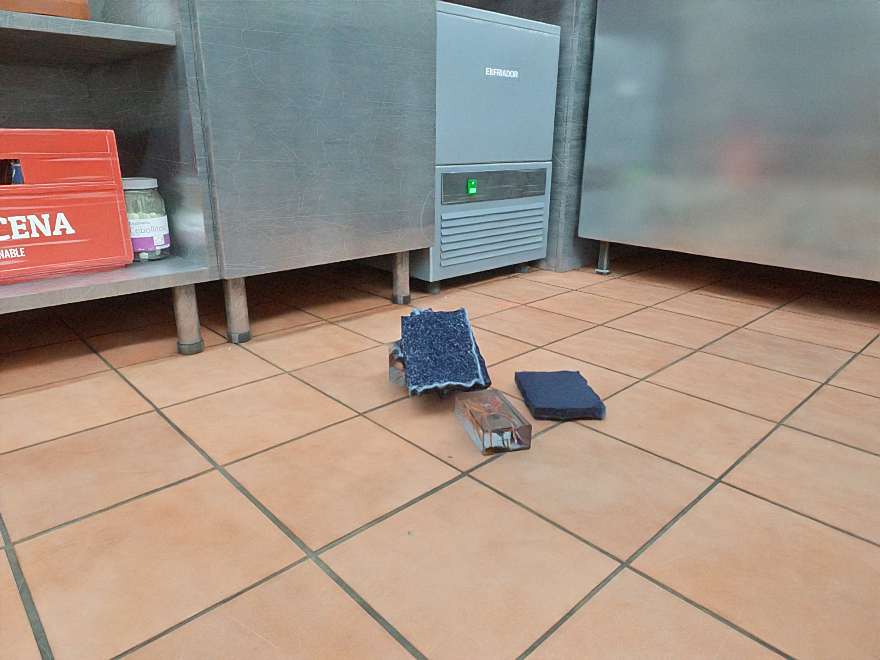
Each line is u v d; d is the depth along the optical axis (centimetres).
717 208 132.0
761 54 119.3
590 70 151.3
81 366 95.5
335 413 80.1
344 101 104.0
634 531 56.6
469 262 142.1
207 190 93.2
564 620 46.3
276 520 58.0
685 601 48.2
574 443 72.8
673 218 139.9
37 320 118.7
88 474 65.3
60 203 86.2
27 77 116.9
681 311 128.4
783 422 78.9
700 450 71.4
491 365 97.7
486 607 47.4
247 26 89.5
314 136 101.6
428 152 120.0
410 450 70.8
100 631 44.8
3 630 44.8
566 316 124.7
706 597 48.6
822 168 115.8
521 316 124.0
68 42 85.2
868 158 110.2
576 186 159.3
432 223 125.4
